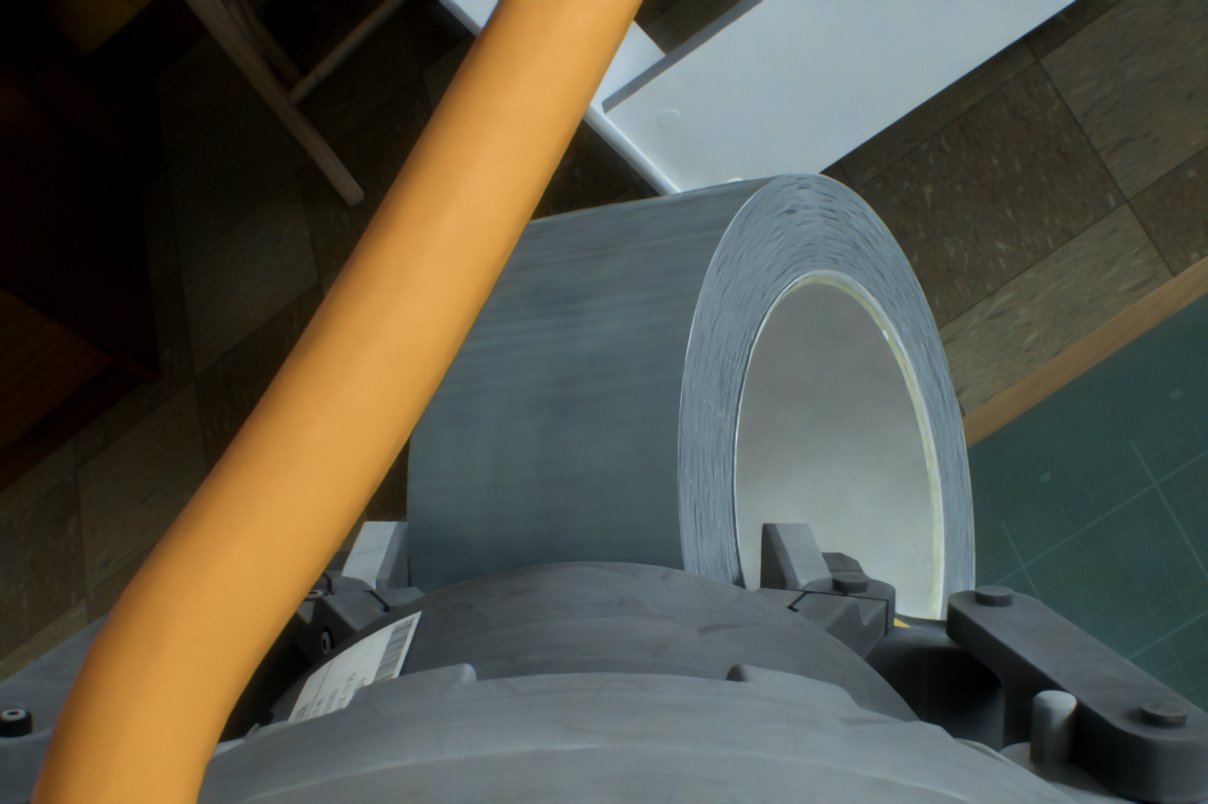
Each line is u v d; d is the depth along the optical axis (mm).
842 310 337
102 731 79
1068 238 1875
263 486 83
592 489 281
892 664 256
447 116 93
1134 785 208
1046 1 1489
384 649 160
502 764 83
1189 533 611
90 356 2603
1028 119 1972
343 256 2563
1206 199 1802
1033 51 2009
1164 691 221
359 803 81
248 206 2752
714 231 293
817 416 361
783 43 1470
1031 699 230
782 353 353
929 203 2000
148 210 2908
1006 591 255
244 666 82
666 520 274
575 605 159
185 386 2644
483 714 94
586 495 281
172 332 2722
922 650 254
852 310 337
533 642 150
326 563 86
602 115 1482
